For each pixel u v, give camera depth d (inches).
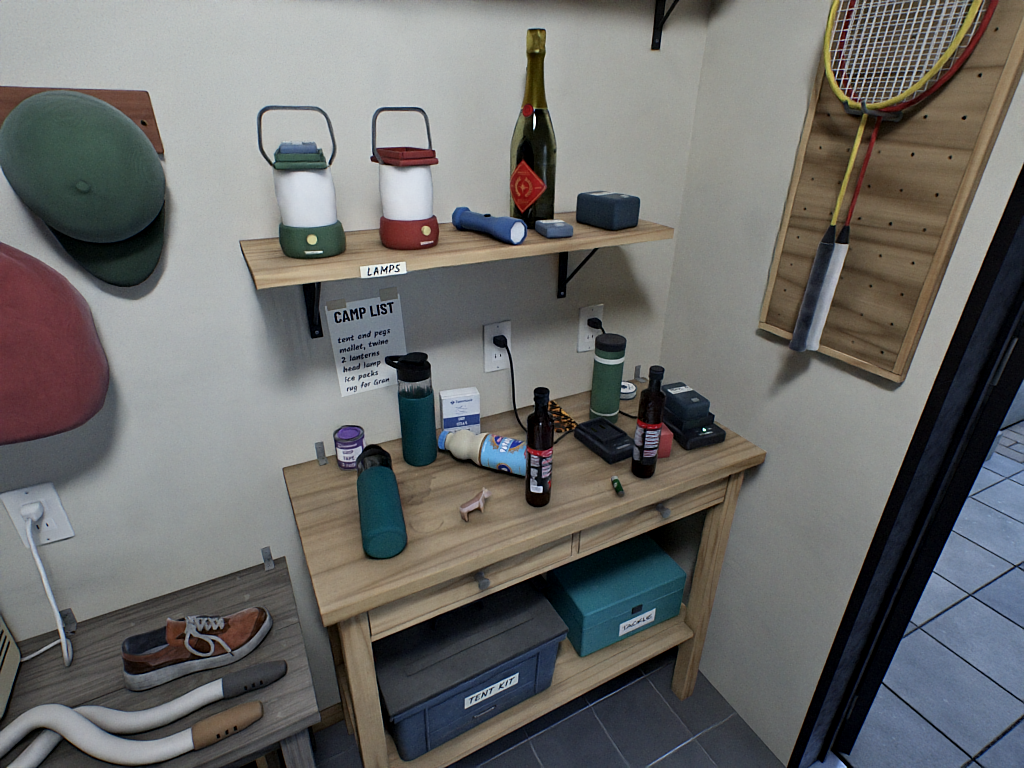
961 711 63.71
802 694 53.96
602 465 46.90
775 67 43.52
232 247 38.10
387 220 35.64
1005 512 94.09
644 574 58.14
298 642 42.02
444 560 37.14
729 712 62.89
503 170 44.82
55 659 40.86
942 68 33.51
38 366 30.93
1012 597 78.24
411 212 35.23
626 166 50.04
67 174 28.66
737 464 47.68
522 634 49.01
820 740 56.24
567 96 44.82
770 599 54.98
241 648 40.49
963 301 35.66
